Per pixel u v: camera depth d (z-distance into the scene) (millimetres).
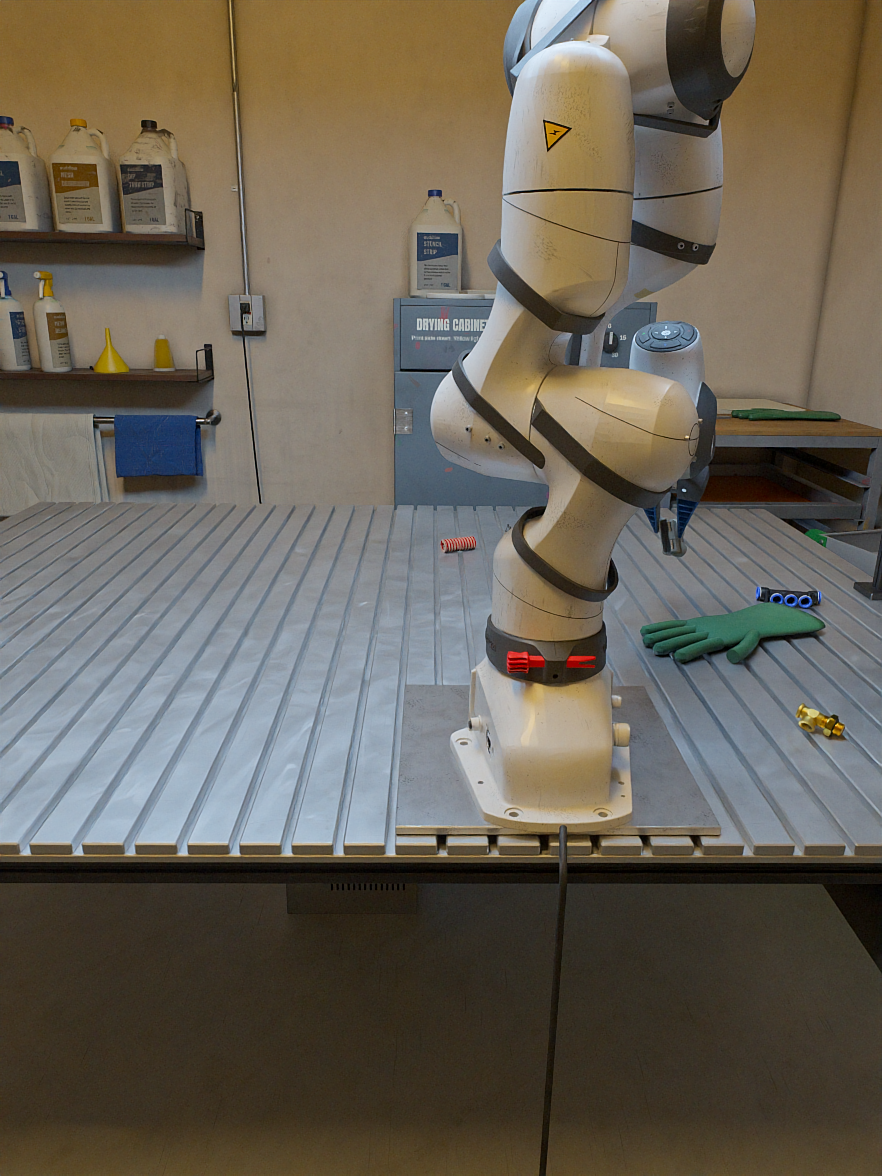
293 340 2644
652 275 846
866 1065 1259
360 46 2395
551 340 749
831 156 2537
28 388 2658
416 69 2419
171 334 2623
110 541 1627
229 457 2753
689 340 938
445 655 1131
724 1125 1163
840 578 1476
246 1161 1105
